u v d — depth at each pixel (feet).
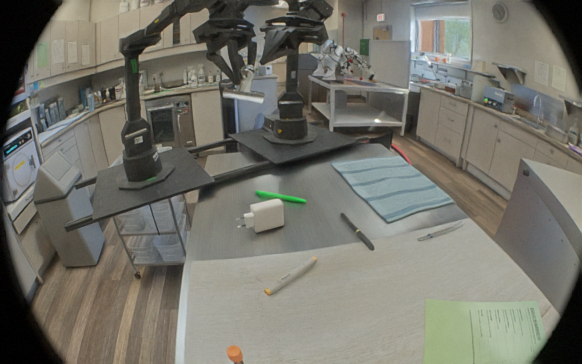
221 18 1.153
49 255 4.664
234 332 1.158
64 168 4.357
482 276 1.384
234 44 1.249
